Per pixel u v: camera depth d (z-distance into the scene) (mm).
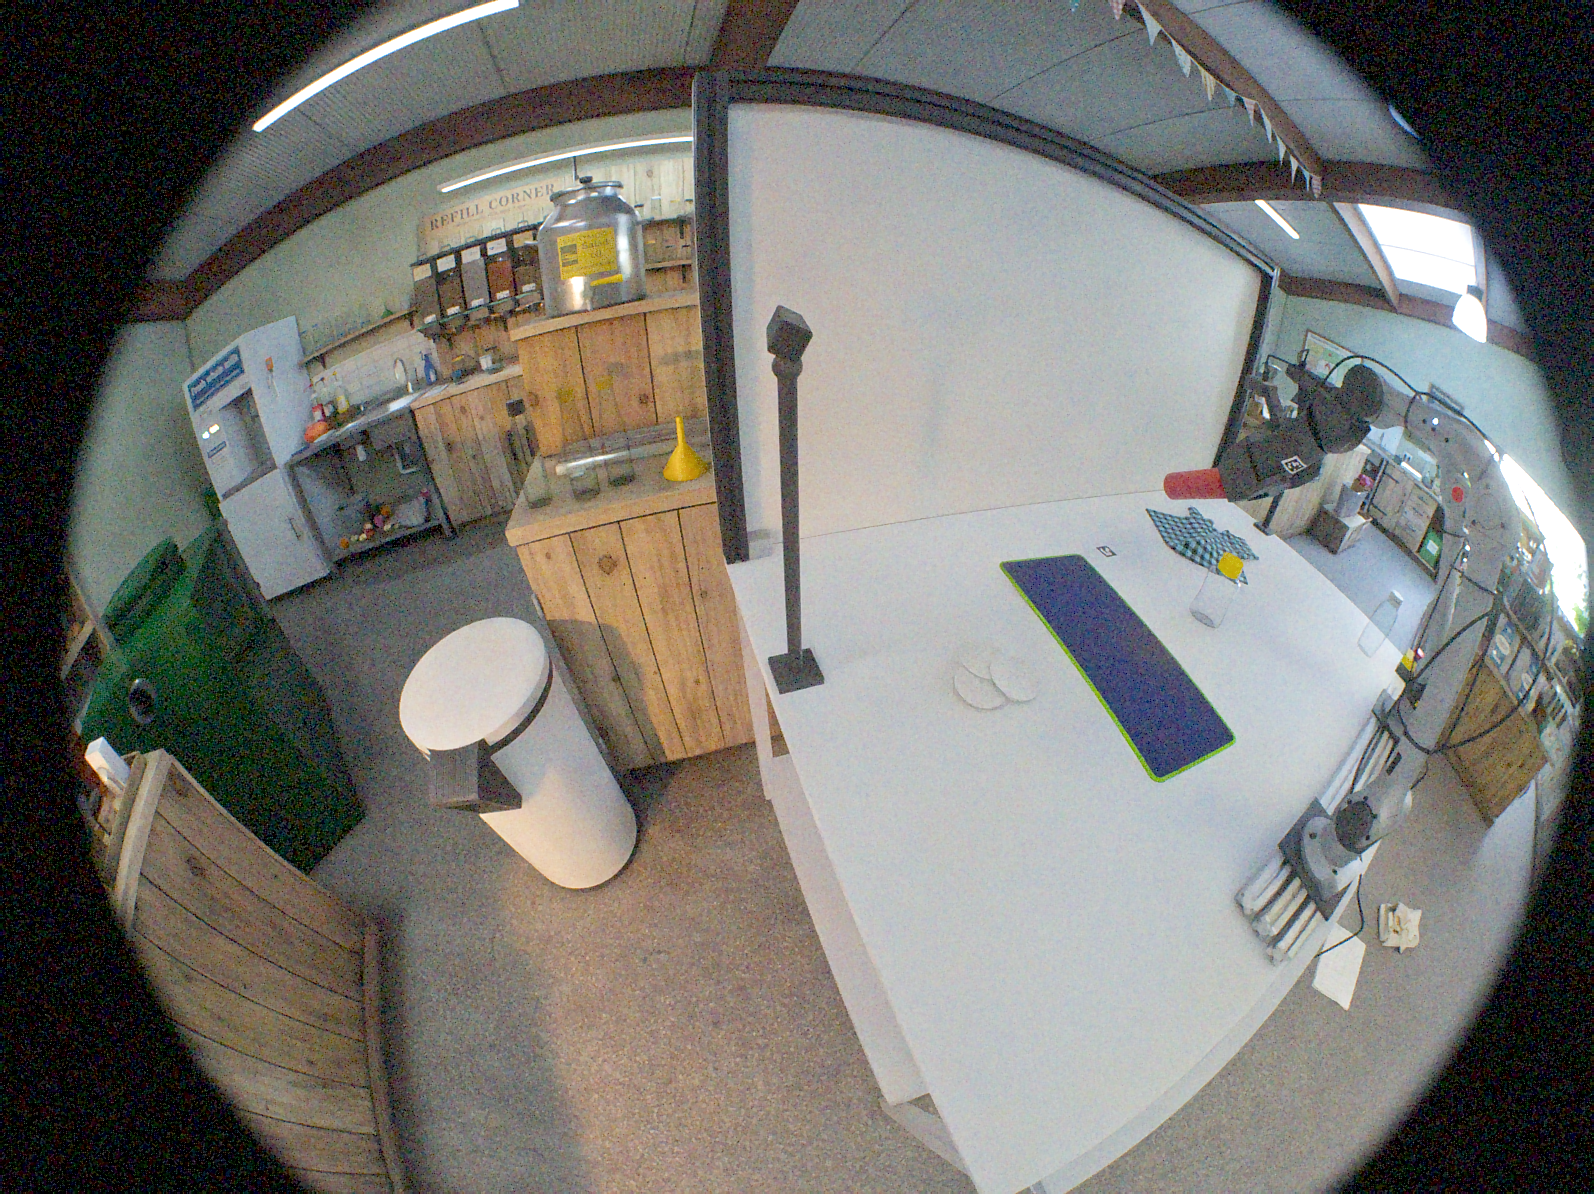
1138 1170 490
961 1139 247
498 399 2128
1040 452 942
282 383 1507
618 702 1156
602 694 1122
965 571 827
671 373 1030
